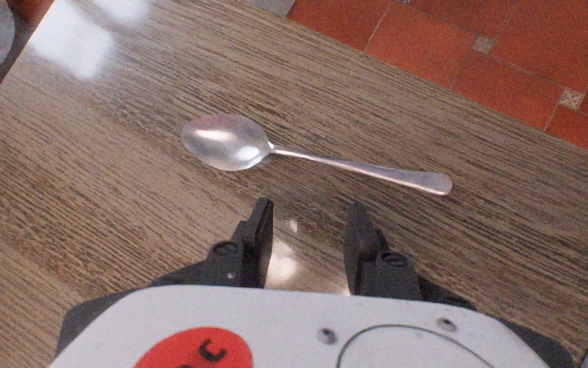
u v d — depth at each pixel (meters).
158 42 0.340
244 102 0.318
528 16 1.008
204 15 0.338
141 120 0.328
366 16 1.071
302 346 0.057
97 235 0.315
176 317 0.064
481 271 0.270
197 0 0.342
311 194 0.297
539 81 0.975
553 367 0.074
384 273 0.095
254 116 0.315
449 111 0.294
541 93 0.969
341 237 0.288
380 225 0.285
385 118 0.299
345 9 1.083
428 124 0.294
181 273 0.100
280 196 0.300
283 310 0.067
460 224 0.278
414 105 0.298
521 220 0.273
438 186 0.279
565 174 0.274
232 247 0.108
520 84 0.980
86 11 0.356
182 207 0.309
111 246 0.311
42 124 0.341
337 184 0.295
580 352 0.253
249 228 0.115
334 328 0.062
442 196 0.283
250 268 0.108
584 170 0.273
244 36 0.329
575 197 0.271
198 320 0.063
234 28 0.332
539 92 0.970
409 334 0.062
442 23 1.037
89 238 0.315
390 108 0.300
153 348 0.056
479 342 0.061
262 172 0.305
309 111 0.309
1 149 0.342
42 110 0.343
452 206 0.281
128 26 0.347
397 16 1.058
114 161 0.325
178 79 0.330
